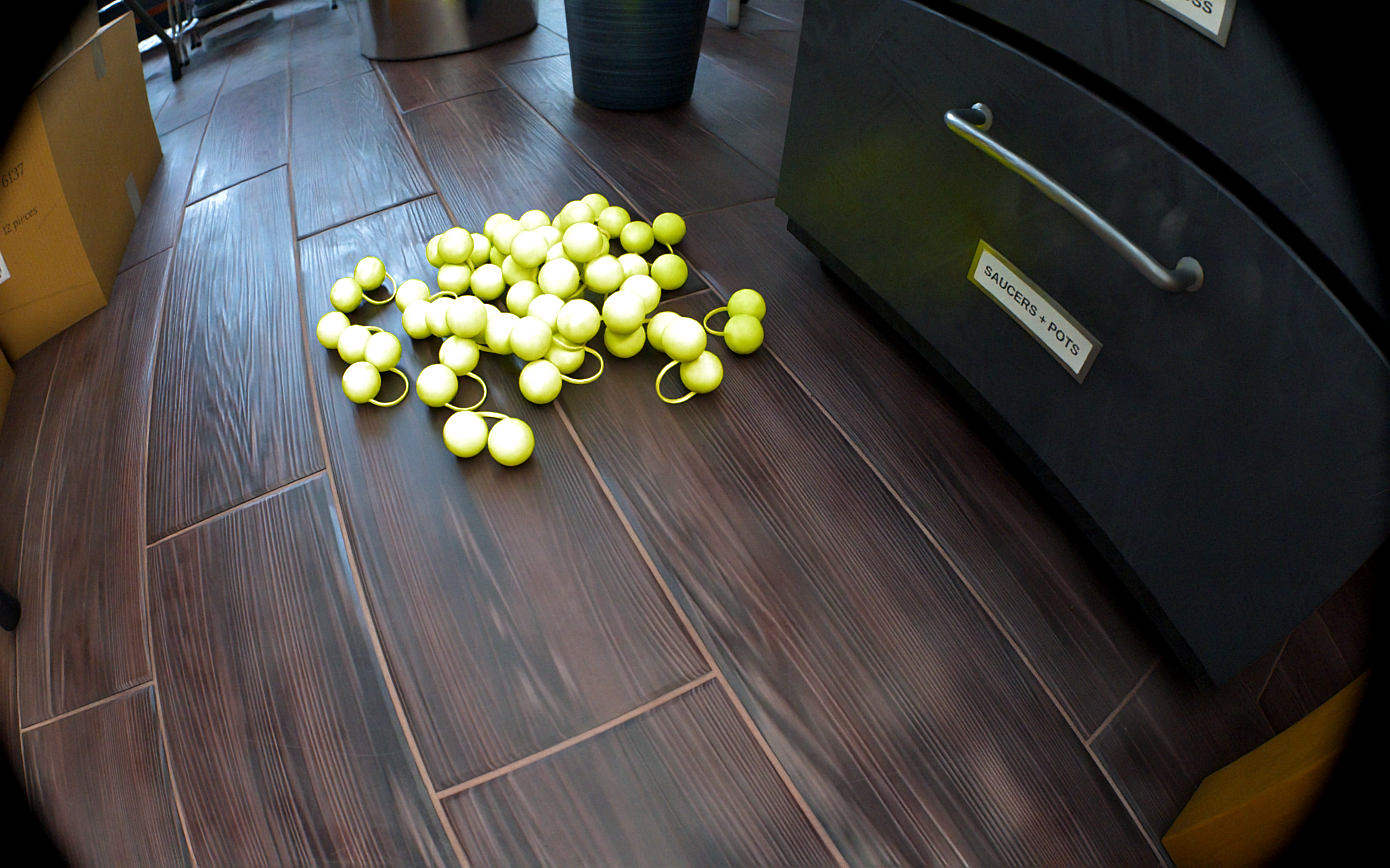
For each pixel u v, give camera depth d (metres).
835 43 0.396
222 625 0.337
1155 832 0.275
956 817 0.297
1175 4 0.176
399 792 0.293
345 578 0.369
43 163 0.374
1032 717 0.333
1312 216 0.162
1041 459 0.379
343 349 0.462
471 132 0.751
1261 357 0.215
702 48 1.012
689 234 0.610
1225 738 0.308
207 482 0.402
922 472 0.447
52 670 0.285
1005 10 0.269
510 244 0.515
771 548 0.403
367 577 0.371
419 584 0.372
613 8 0.675
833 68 0.410
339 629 0.348
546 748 0.320
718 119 0.797
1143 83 0.219
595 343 0.508
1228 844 0.215
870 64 0.378
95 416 0.433
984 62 0.301
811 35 0.412
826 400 0.484
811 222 0.505
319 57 1.051
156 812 0.250
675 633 0.365
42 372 0.466
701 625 0.369
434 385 0.438
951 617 0.377
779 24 1.180
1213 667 0.276
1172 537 0.295
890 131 0.391
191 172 0.735
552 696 0.337
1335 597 0.375
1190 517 0.280
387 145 0.734
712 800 0.306
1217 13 0.158
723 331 0.525
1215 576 0.269
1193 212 0.226
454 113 0.795
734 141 0.754
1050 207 0.307
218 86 1.017
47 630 0.302
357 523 0.394
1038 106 0.284
